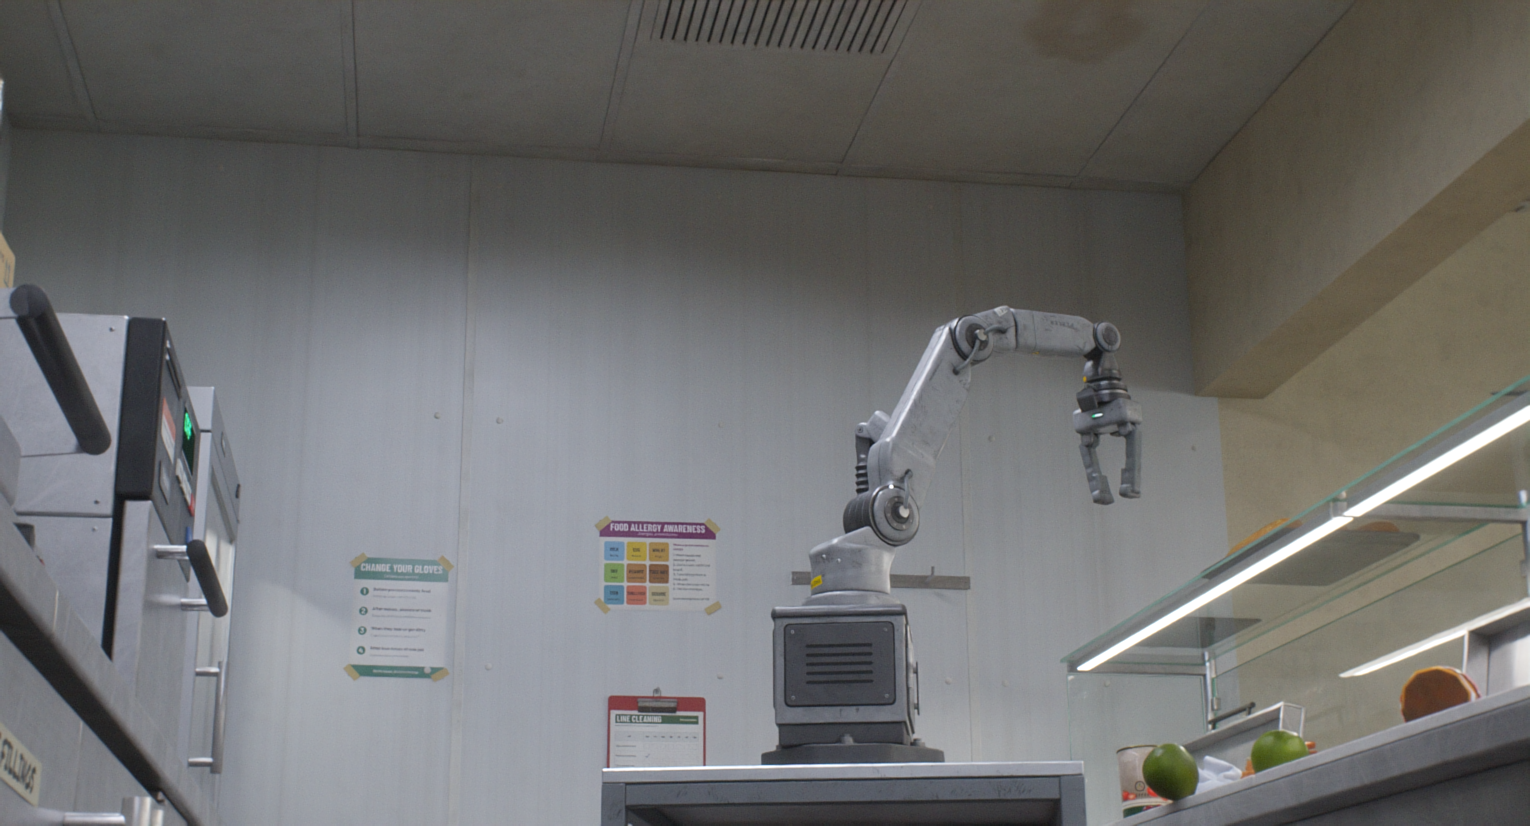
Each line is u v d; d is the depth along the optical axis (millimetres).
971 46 4805
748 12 4608
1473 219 4321
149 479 2688
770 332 5340
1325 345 5073
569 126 5208
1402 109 4361
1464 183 4145
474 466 5130
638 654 5056
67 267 5127
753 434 5256
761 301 5360
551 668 5016
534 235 5323
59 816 1560
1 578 1276
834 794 2384
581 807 4934
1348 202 4596
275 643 4941
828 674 2589
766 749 5035
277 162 5281
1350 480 5452
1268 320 5002
